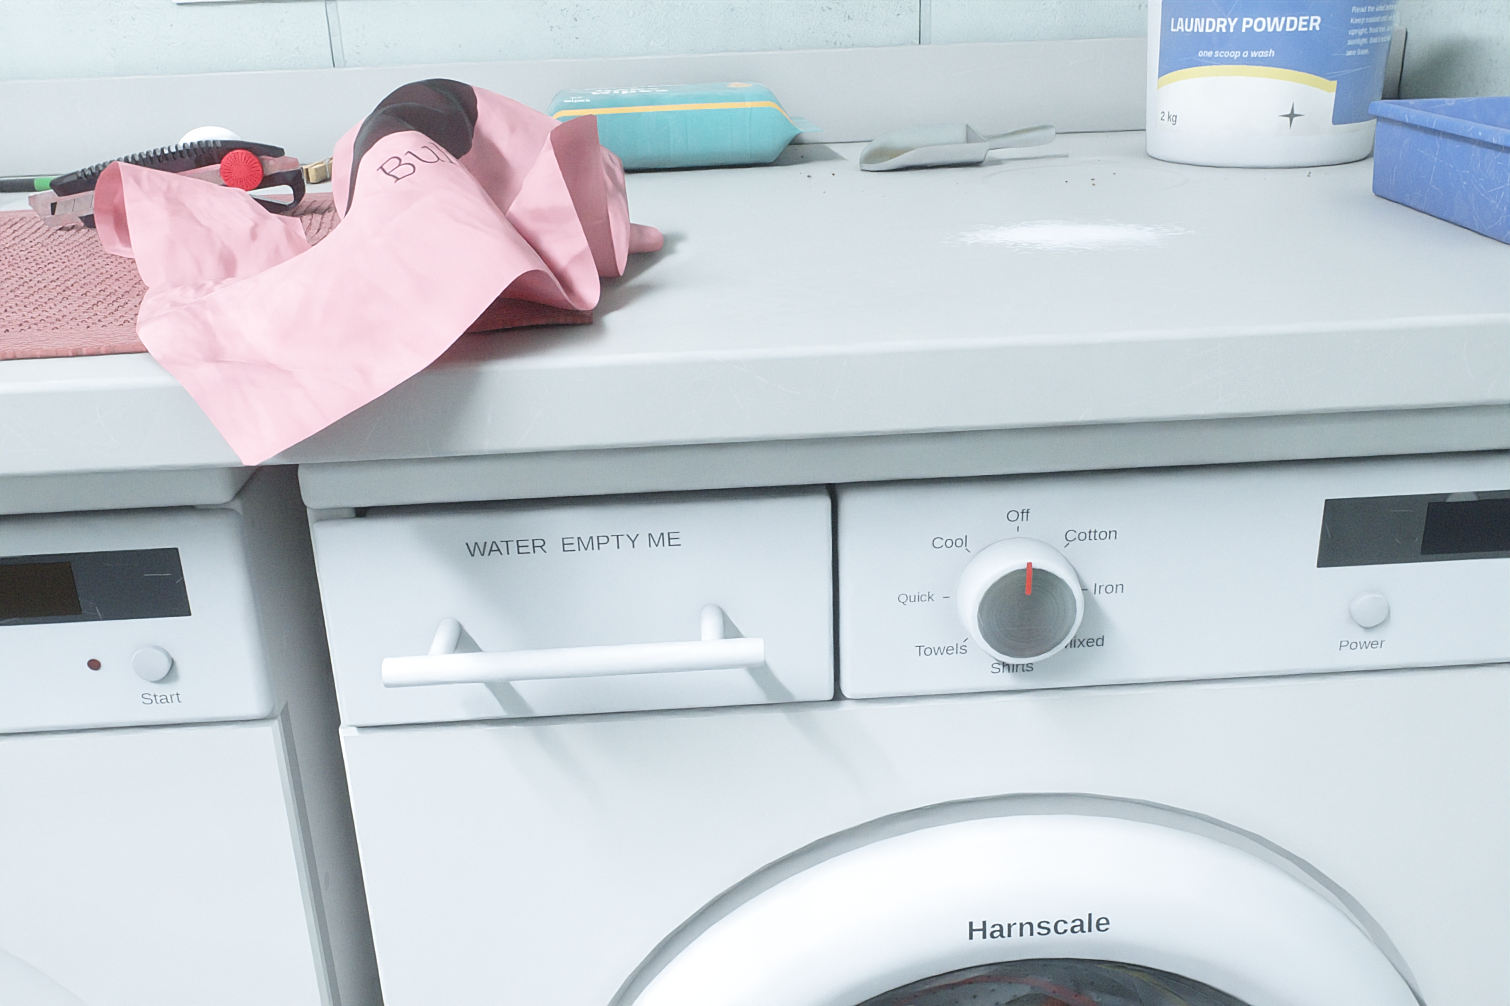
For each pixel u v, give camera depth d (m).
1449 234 0.650
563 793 0.615
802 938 0.602
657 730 0.606
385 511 0.571
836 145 1.058
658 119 0.924
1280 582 0.591
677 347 0.503
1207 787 0.632
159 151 0.783
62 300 0.606
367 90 1.038
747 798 0.621
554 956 0.647
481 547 0.565
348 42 1.042
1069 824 0.616
